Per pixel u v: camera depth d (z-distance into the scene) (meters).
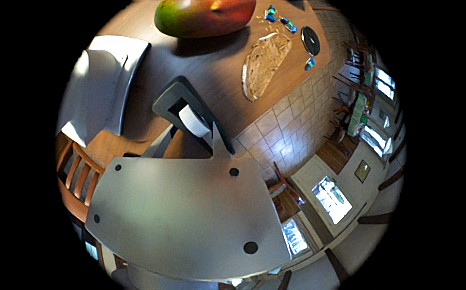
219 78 0.164
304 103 1.248
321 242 1.196
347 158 1.796
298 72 0.194
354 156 1.642
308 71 0.197
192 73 0.143
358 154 1.553
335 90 1.313
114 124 0.117
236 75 0.169
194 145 0.230
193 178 0.058
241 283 1.030
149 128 0.168
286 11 0.073
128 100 0.120
